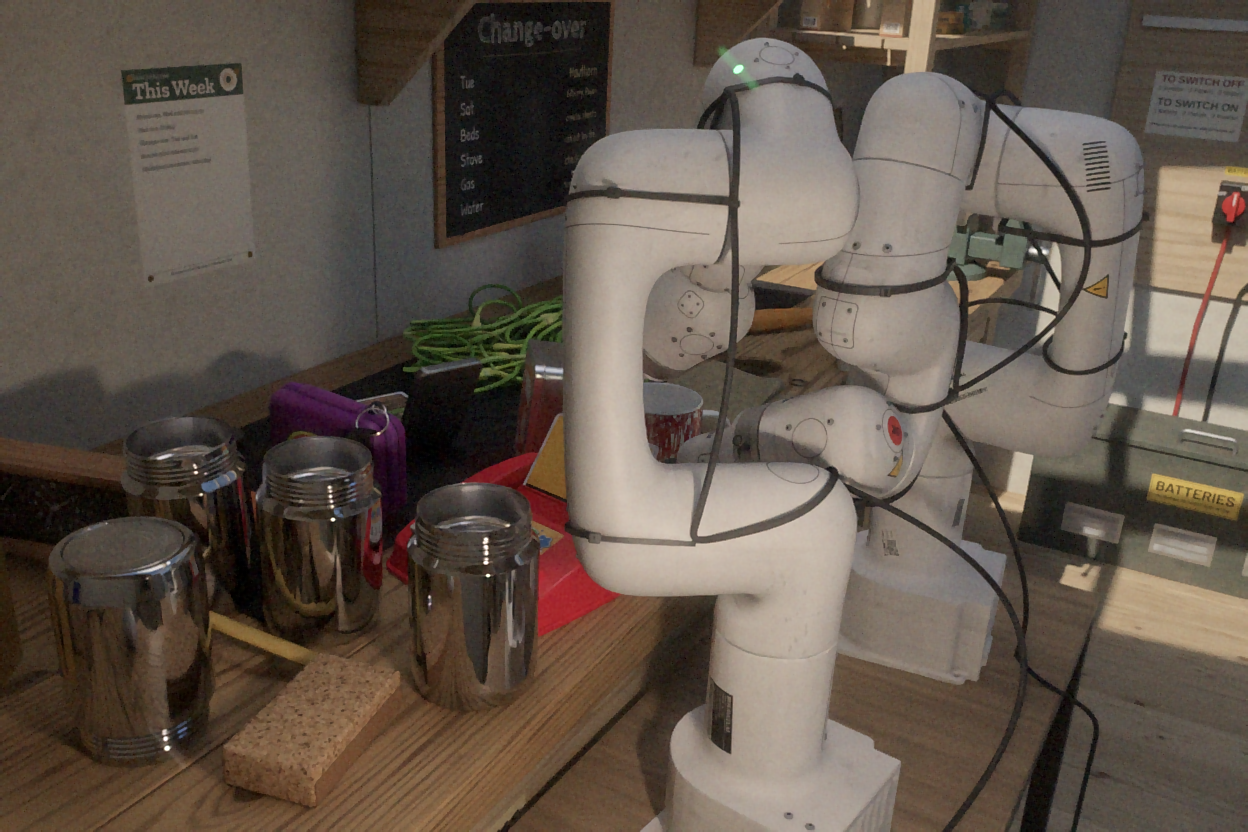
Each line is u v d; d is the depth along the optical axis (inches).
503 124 63.38
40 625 33.10
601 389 25.51
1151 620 105.26
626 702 38.49
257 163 49.07
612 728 35.69
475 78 60.31
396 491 38.99
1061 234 32.03
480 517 31.38
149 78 43.49
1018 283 80.88
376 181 55.88
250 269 50.04
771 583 26.74
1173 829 79.23
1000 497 128.85
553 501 38.92
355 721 27.88
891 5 86.27
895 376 32.82
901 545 39.01
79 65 40.90
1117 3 110.70
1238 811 81.25
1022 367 35.78
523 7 62.63
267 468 31.21
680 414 41.06
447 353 53.96
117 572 25.79
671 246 26.05
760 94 27.32
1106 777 84.17
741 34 80.06
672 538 25.85
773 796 28.63
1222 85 107.78
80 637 26.00
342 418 38.52
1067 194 30.67
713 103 27.84
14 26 38.53
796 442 30.88
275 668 31.67
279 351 52.67
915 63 83.99
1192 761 86.33
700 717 31.56
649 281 26.28
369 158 55.09
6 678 30.53
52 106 40.34
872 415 30.27
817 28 89.87
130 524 27.99
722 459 32.49
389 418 38.58
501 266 66.88
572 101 68.99
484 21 59.92
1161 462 109.62
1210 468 107.60
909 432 32.02
